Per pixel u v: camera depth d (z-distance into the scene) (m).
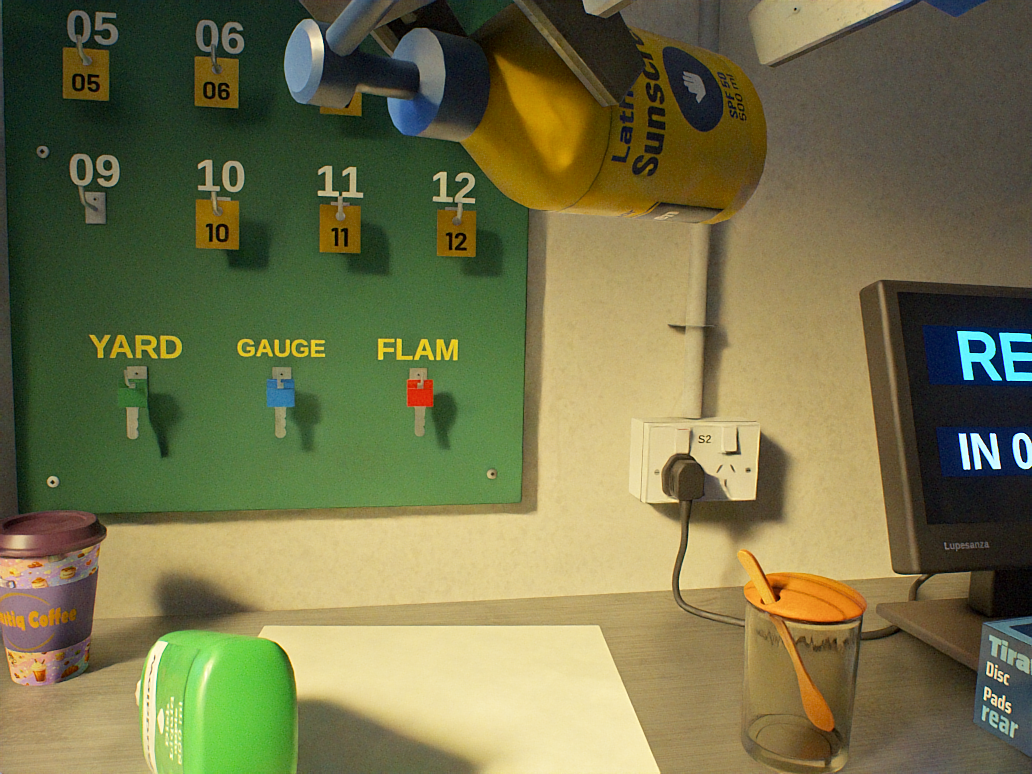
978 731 0.573
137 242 0.696
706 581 0.861
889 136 0.850
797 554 0.880
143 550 0.741
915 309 0.683
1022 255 0.899
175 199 0.699
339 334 0.739
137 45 0.680
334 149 0.721
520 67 0.274
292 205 0.719
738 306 0.836
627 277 0.808
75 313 0.692
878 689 0.635
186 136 0.695
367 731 0.557
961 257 0.884
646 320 0.817
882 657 0.694
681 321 0.825
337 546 0.777
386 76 0.255
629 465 0.830
